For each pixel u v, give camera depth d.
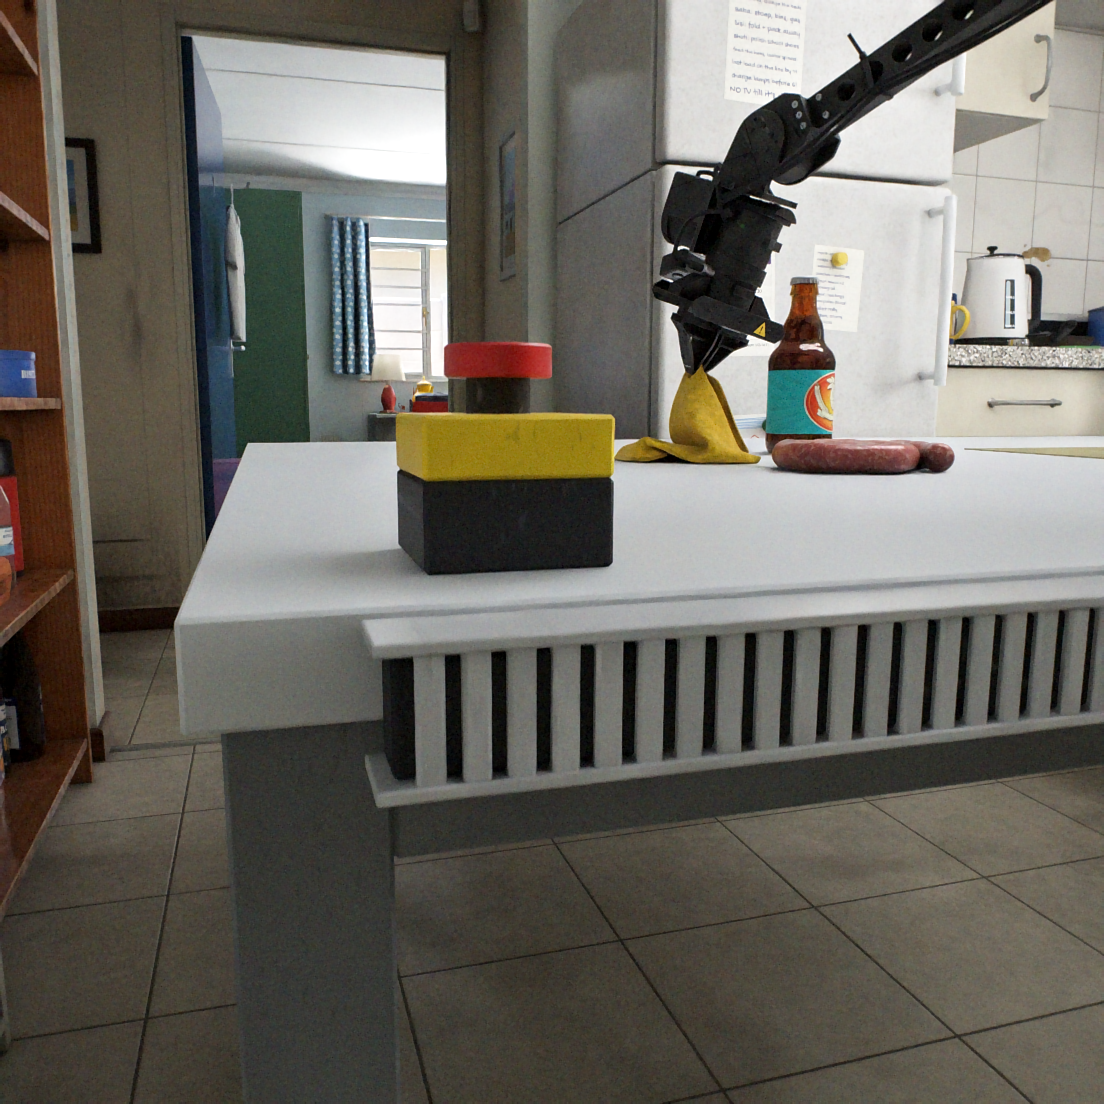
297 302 4.852
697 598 0.300
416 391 6.673
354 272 6.649
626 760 0.272
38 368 1.849
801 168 0.904
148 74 3.098
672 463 0.933
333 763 0.285
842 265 1.733
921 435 1.837
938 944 1.402
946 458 0.800
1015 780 2.017
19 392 1.676
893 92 0.837
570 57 2.045
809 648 0.279
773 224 0.912
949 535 0.424
